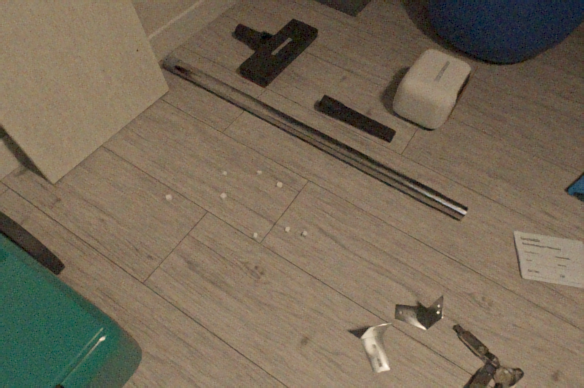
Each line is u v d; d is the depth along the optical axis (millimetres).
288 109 1038
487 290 795
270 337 722
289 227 840
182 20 1111
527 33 1045
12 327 502
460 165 967
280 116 977
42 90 786
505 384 700
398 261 819
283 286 776
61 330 504
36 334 499
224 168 923
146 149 941
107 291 752
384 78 1125
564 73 1181
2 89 728
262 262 801
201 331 722
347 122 1025
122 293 751
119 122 955
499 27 1051
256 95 1060
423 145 996
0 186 864
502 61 1154
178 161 927
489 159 982
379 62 1162
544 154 1001
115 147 940
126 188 879
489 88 1126
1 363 479
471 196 918
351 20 1268
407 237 850
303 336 727
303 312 751
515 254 842
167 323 726
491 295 789
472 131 1031
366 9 1306
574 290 805
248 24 1228
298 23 1184
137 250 801
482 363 718
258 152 955
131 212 847
